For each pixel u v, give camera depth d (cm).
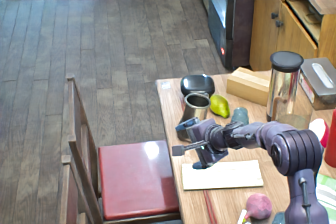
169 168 207.9
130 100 323.7
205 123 123.4
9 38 389.7
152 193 197.0
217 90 205.5
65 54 369.8
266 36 297.0
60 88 335.4
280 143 85.6
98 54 369.2
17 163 278.7
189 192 161.2
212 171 167.5
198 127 122.6
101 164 210.4
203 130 122.7
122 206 191.9
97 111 315.0
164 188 199.0
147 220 191.7
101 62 360.4
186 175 165.9
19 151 286.5
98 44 380.6
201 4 432.1
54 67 356.0
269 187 162.5
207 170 167.8
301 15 250.5
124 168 208.2
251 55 332.8
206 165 127.7
